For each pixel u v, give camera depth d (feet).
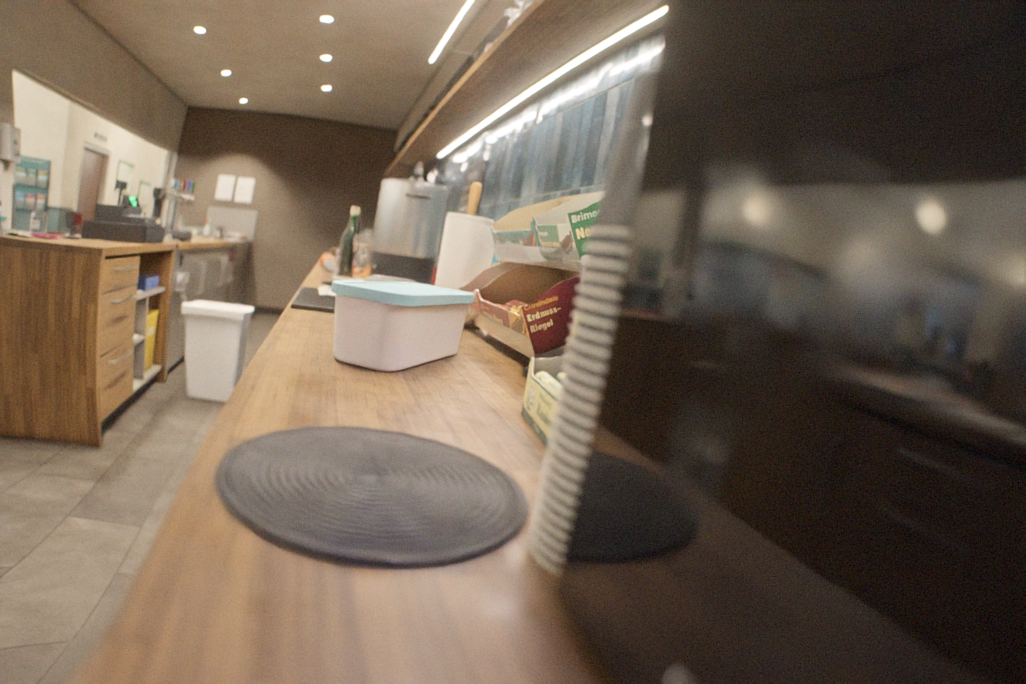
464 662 0.641
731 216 0.510
